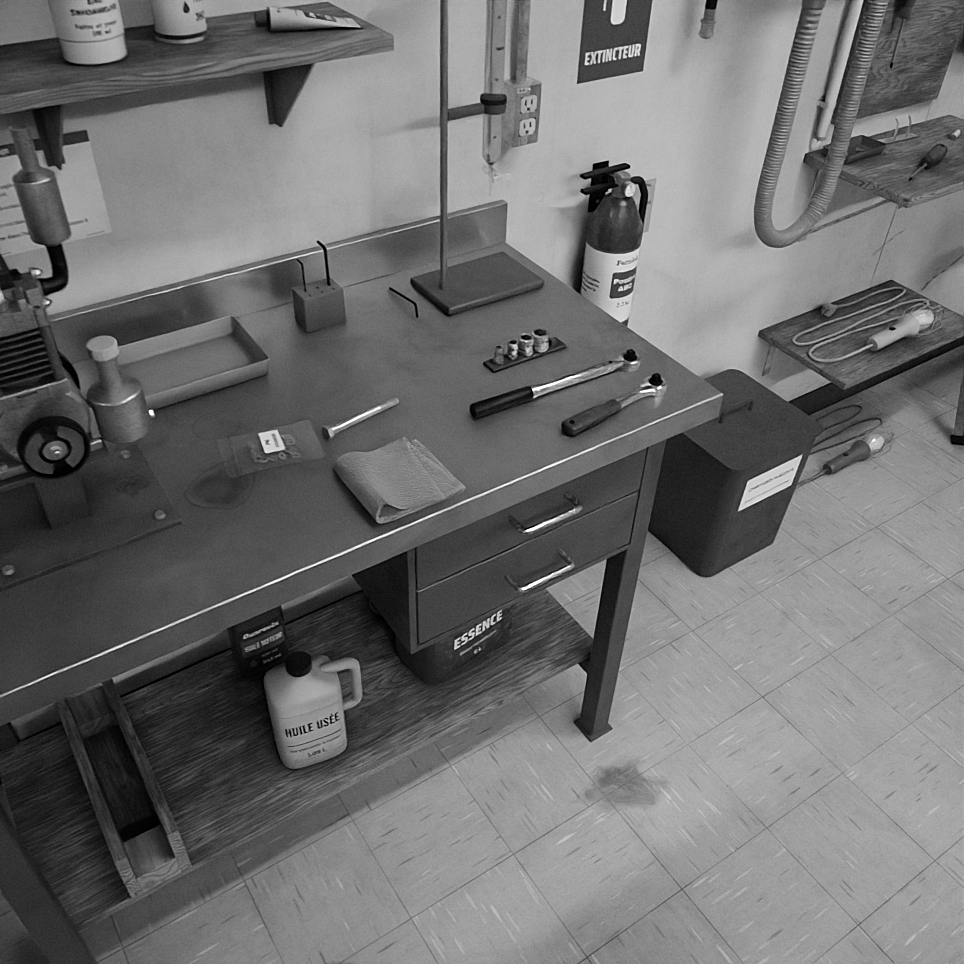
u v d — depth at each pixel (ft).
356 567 3.742
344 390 4.485
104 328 4.585
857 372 7.586
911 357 7.849
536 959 5.316
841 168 6.473
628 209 5.839
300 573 3.576
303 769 5.406
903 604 7.497
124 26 3.951
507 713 6.598
